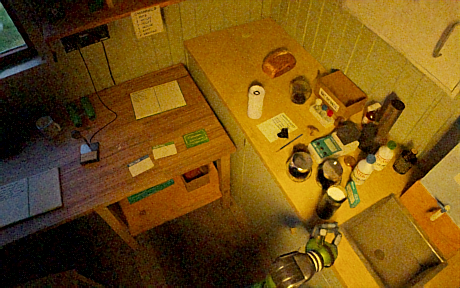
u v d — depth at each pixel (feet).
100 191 4.075
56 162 4.334
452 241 2.954
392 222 3.704
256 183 4.703
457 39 2.200
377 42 3.713
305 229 3.597
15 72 4.167
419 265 3.446
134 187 4.121
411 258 3.500
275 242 4.983
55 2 3.407
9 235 3.663
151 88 5.159
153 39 5.033
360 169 3.420
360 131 3.904
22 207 3.856
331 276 3.376
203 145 4.533
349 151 3.882
